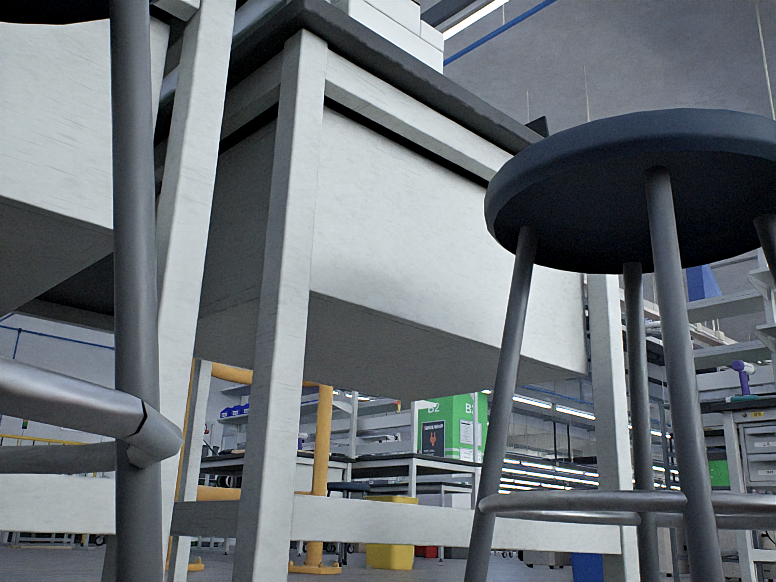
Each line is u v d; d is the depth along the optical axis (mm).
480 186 1164
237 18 1022
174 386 686
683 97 7369
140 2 429
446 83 1024
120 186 401
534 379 1305
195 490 2177
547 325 1208
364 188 985
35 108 705
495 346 1104
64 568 3453
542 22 6396
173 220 723
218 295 1001
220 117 787
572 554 3809
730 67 6899
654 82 7151
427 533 869
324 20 889
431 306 1026
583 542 1072
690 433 567
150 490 368
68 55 740
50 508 598
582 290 1304
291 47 909
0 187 668
